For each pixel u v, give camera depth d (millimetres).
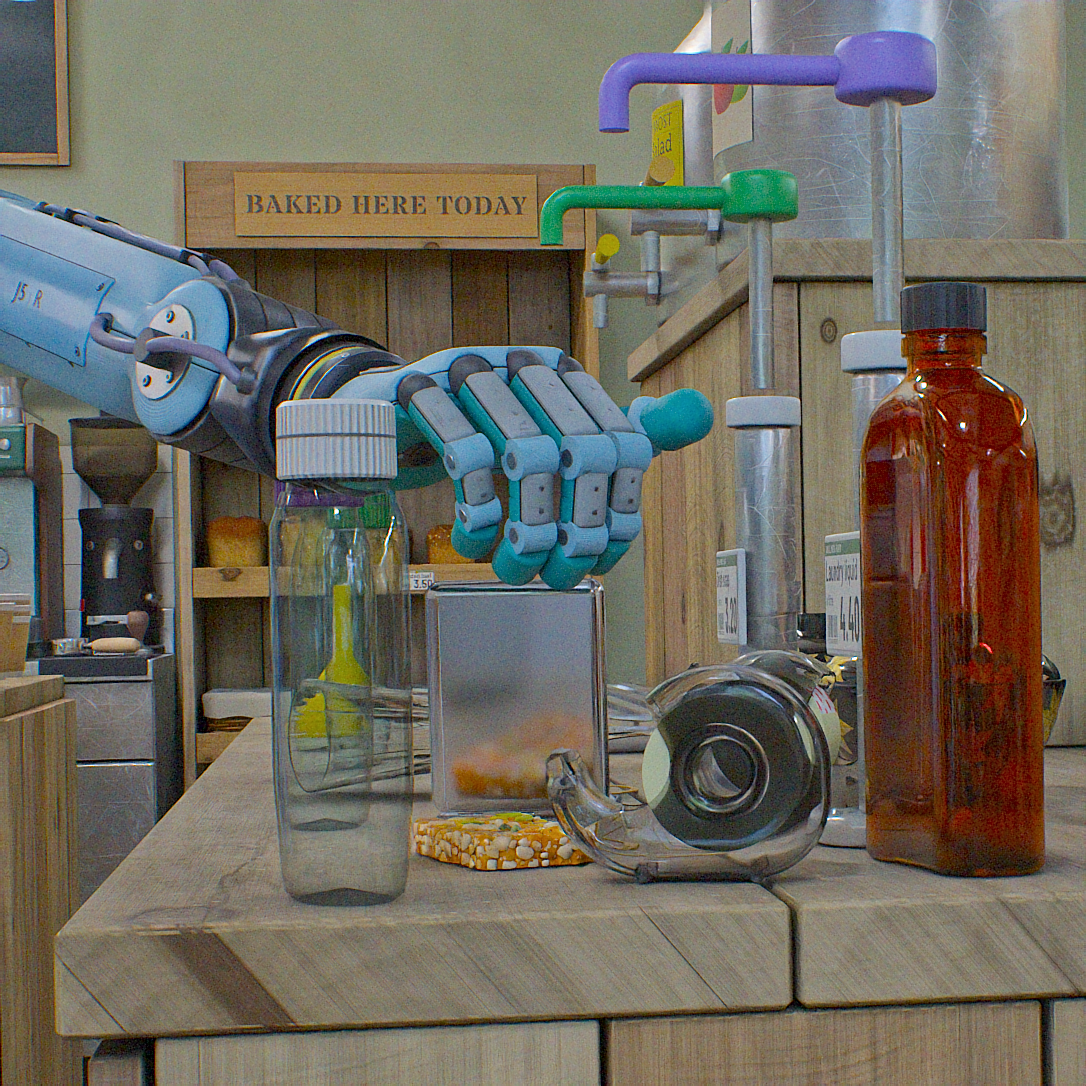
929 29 1687
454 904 843
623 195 1334
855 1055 842
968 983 843
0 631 3682
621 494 932
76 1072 3833
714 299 1774
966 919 843
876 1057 843
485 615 1073
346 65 5705
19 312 1166
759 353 1345
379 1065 817
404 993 814
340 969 811
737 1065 836
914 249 1609
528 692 1078
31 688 3552
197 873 957
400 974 814
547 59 5776
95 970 799
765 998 832
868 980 838
